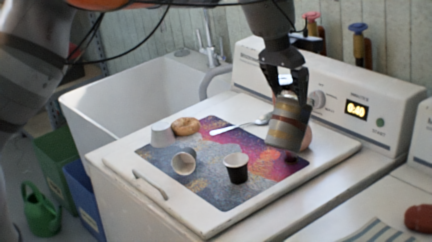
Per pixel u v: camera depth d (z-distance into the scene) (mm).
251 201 1469
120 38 3177
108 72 3468
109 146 1857
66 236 3060
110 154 1764
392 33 1718
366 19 1776
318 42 1316
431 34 1614
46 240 3055
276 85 1417
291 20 1287
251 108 1887
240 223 1441
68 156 3422
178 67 2533
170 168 1650
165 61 2601
